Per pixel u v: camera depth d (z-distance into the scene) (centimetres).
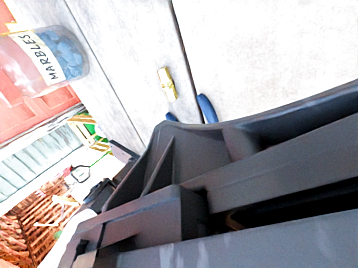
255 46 11.5
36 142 167.0
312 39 9.7
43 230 576.4
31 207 712.0
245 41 11.6
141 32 16.1
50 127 172.9
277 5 9.6
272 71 11.8
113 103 27.9
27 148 161.9
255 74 12.6
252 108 14.4
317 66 10.3
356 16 8.3
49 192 759.0
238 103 14.9
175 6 12.8
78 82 30.5
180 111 19.8
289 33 10.1
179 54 15.2
